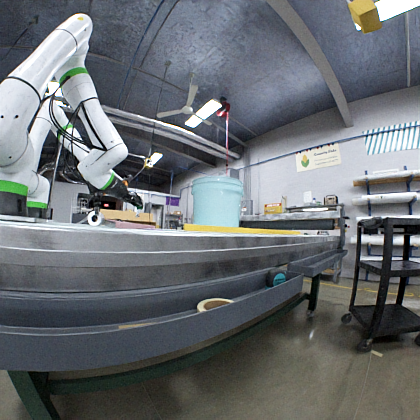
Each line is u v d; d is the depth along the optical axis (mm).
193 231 542
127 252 322
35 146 539
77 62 343
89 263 273
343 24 1086
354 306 1219
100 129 478
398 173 1741
